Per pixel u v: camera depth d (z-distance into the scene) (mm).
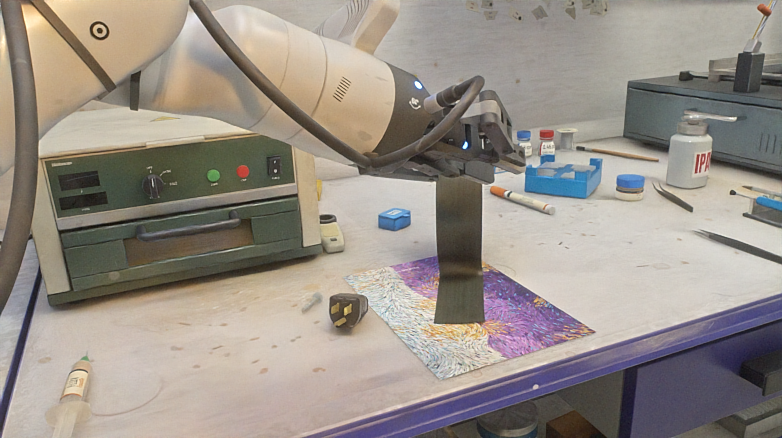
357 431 477
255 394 514
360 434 479
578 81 1300
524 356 551
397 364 548
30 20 257
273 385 526
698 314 608
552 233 833
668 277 690
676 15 1352
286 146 718
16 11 239
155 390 526
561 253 767
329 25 431
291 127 368
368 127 386
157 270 694
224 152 692
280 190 731
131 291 717
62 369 564
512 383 527
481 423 1205
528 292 666
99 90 281
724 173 1067
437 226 672
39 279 781
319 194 1024
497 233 842
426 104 408
